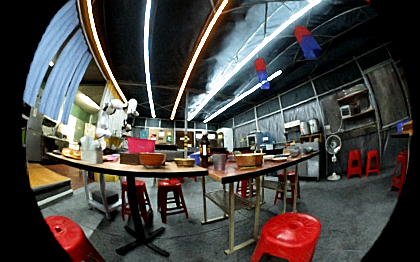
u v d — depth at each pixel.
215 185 2.687
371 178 0.615
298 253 0.186
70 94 0.834
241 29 1.732
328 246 0.262
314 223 0.291
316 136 2.254
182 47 2.059
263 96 4.183
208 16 1.521
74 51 0.607
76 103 2.588
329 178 1.575
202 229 0.927
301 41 0.988
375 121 0.833
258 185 0.797
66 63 0.522
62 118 0.702
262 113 4.221
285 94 3.282
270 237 0.310
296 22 1.329
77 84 0.956
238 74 3.018
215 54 2.294
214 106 5.497
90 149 0.328
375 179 0.496
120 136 3.112
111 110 1.110
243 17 1.446
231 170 0.592
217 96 3.869
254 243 0.650
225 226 0.987
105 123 1.053
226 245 0.669
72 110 2.459
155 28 1.547
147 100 4.293
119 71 2.185
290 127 3.106
